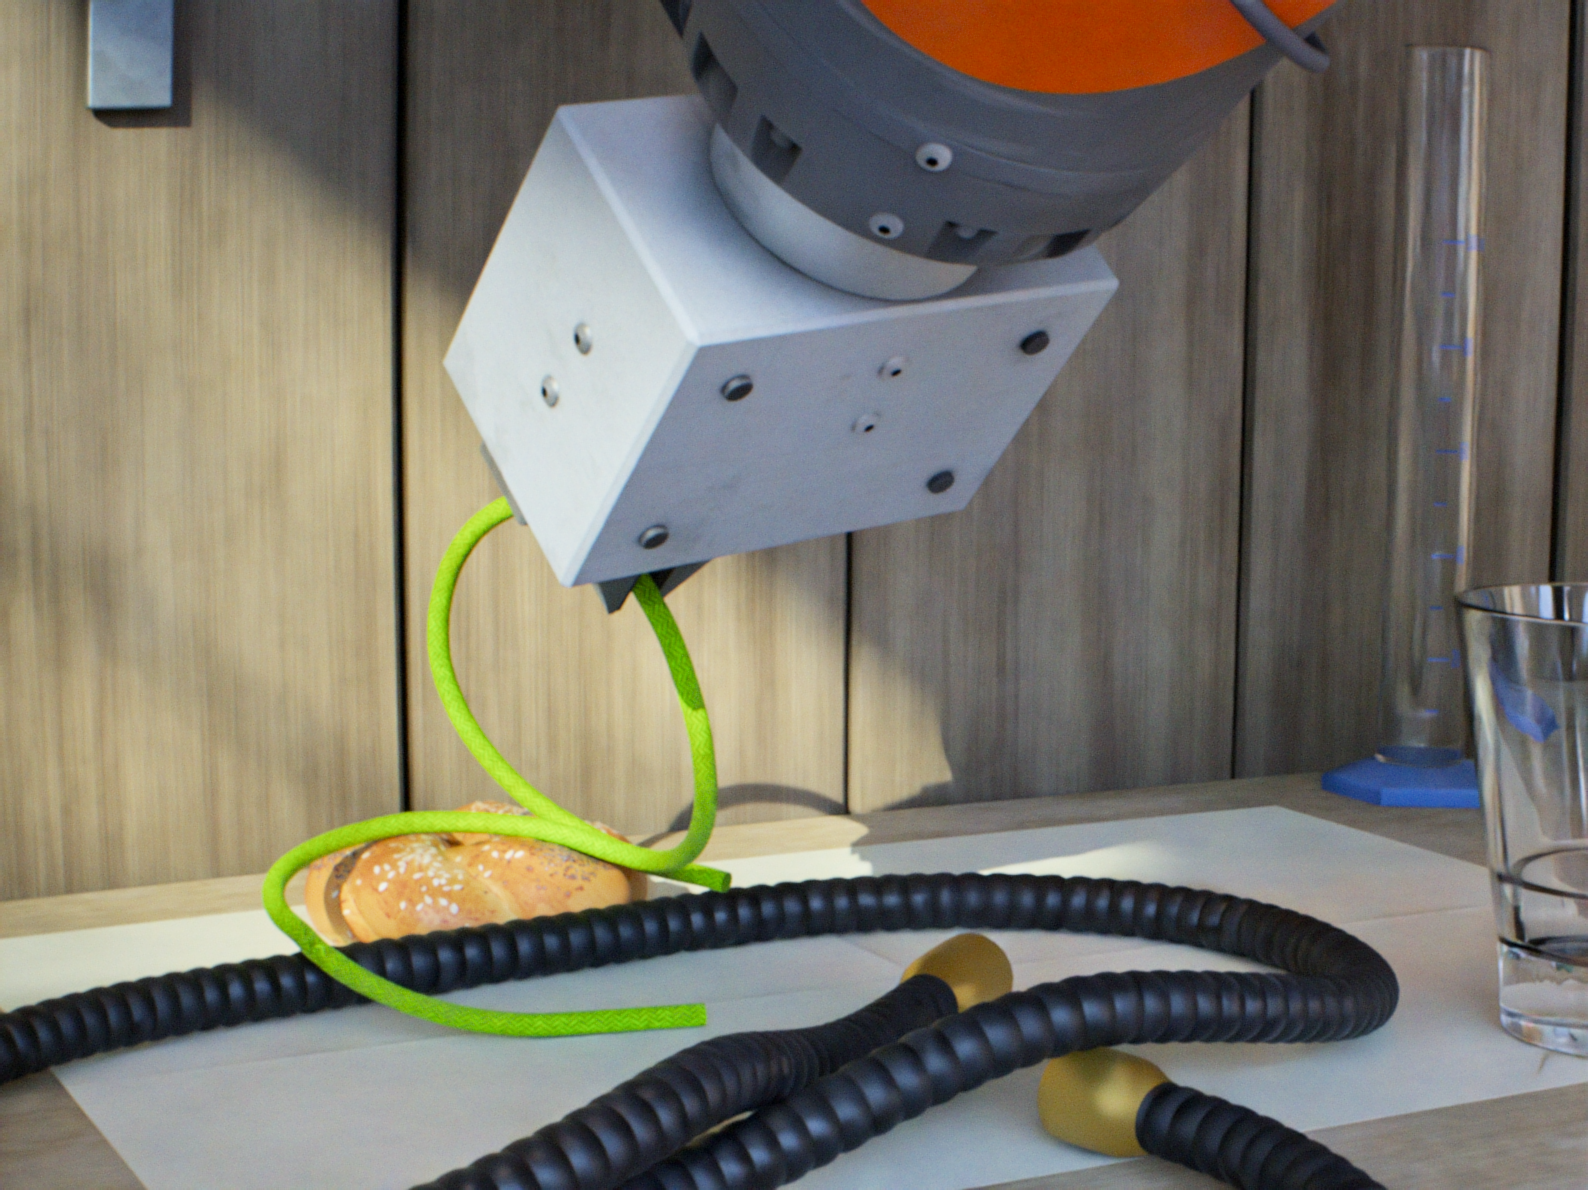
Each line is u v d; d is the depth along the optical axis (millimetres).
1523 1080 618
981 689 917
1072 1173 550
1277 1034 589
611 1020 636
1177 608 950
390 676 810
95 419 745
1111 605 936
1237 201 925
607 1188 467
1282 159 931
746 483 558
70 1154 543
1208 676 963
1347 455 973
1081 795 938
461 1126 568
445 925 688
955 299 538
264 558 781
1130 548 935
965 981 629
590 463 538
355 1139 557
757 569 865
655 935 699
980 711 919
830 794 897
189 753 783
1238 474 951
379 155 770
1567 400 1021
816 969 701
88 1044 595
